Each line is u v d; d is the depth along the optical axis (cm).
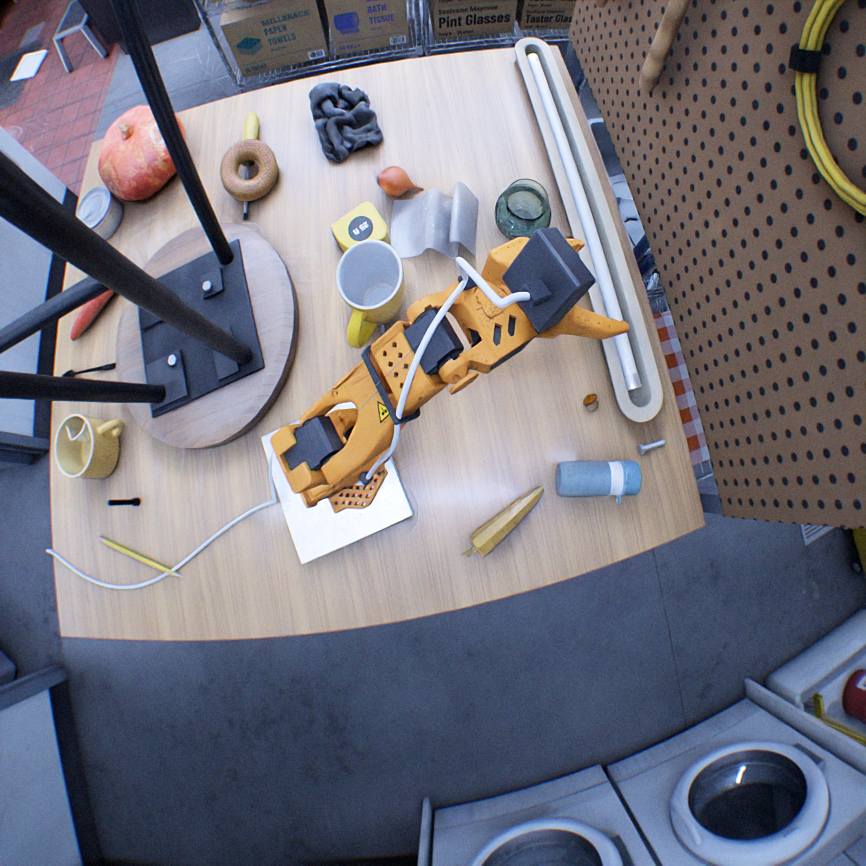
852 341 31.3
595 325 33.7
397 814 98.8
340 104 72.7
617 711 116.3
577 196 69.1
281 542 51.3
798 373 38.6
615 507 56.7
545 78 78.1
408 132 74.0
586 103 197.4
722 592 131.6
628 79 63.0
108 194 61.1
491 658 121.0
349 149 70.6
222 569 49.0
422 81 78.2
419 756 107.3
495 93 78.5
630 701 117.6
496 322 30.7
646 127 61.0
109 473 49.9
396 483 54.2
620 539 55.2
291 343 57.8
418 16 163.2
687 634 126.2
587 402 59.8
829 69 28.6
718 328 52.0
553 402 60.9
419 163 72.0
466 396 60.2
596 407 60.9
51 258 139.8
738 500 50.4
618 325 34.6
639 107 61.7
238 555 50.0
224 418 52.5
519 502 54.4
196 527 50.4
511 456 58.0
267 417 56.6
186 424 51.6
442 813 97.4
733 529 139.5
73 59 191.2
